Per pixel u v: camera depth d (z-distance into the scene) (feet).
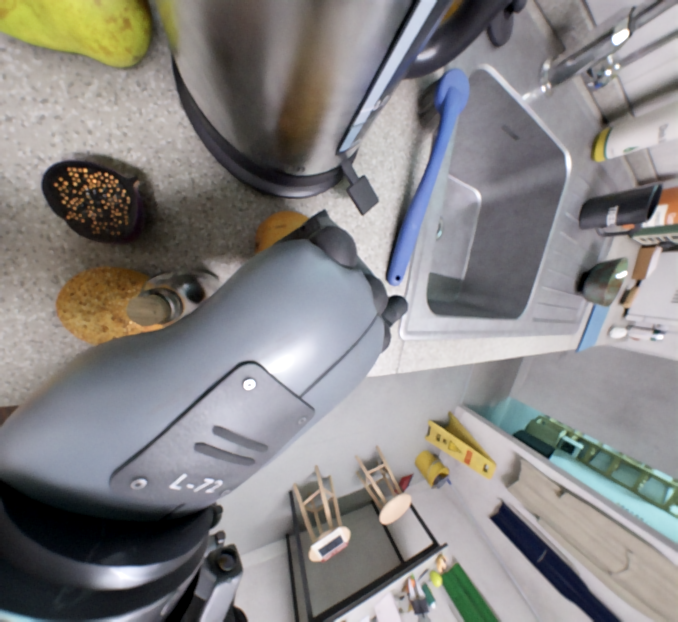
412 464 6.901
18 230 0.394
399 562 5.077
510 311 1.428
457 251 1.695
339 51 0.210
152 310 0.274
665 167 1.475
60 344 0.470
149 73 0.410
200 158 0.488
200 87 0.308
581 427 6.534
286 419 0.170
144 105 0.421
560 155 1.112
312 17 0.180
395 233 0.771
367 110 0.315
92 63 0.374
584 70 0.764
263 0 0.172
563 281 1.537
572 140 1.075
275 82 0.248
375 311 0.206
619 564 3.283
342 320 0.174
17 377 0.451
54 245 0.423
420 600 3.177
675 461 4.806
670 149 1.310
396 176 0.710
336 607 3.034
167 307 0.299
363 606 3.057
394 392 5.395
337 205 0.657
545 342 1.672
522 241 1.387
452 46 0.395
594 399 6.293
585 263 1.638
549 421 11.150
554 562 4.211
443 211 1.523
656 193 1.142
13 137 0.359
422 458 6.698
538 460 4.738
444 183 0.791
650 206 1.181
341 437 5.070
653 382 5.224
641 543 3.090
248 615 3.914
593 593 3.594
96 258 0.458
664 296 2.318
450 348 1.105
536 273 1.313
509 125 0.975
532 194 1.326
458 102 0.591
